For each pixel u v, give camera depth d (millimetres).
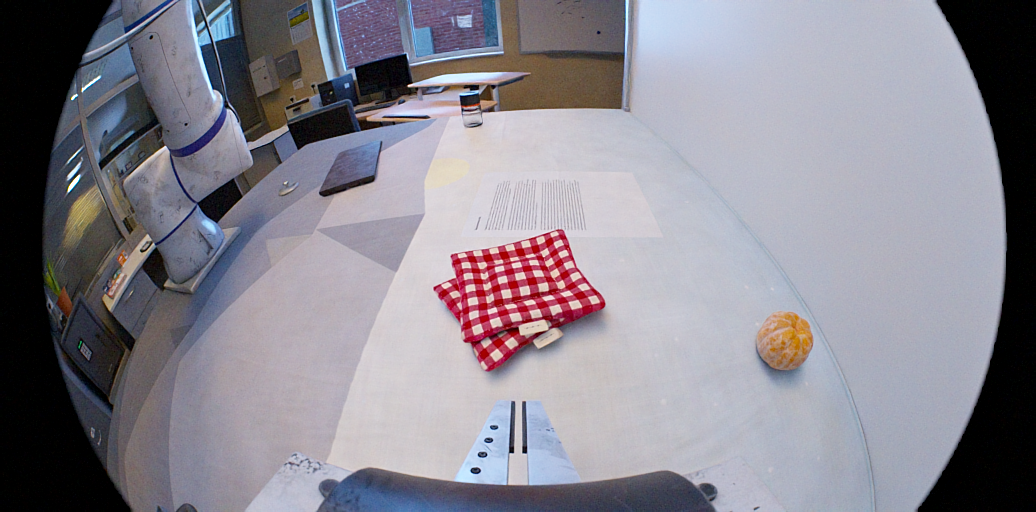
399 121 1195
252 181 1450
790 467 133
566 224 432
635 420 212
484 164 612
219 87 1559
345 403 228
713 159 491
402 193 540
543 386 247
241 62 1726
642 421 210
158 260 1073
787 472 131
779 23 219
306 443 187
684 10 440
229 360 244
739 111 382
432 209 486
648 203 467
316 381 243
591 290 287
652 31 616
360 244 423
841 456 110
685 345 264
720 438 182
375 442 200
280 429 191
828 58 165
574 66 2232
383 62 1995
